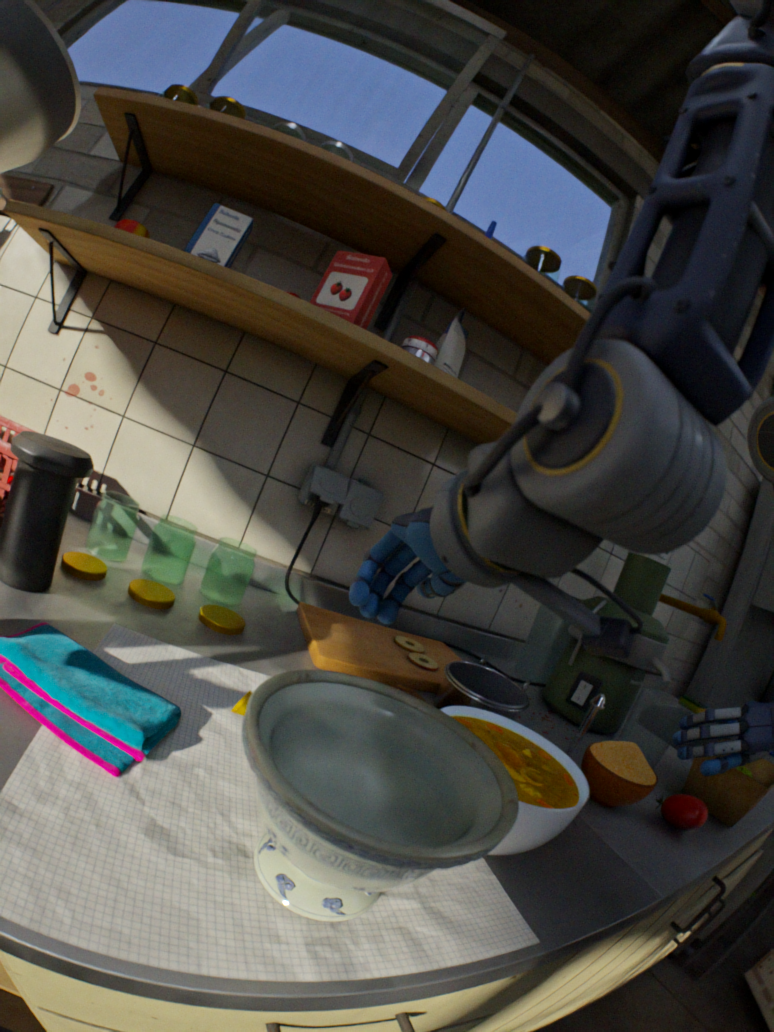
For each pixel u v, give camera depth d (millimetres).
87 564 471
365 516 782
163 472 713
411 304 815
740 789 361
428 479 866
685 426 116
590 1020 437
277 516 787
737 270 104
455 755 241
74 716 229
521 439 161
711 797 398
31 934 72
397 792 245
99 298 625
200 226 530
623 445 114
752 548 1212
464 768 229
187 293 589
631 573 691
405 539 288
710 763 274
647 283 118
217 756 283
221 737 309
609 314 129
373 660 591
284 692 231
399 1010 167
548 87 824
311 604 794
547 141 906
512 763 311
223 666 429
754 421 334
